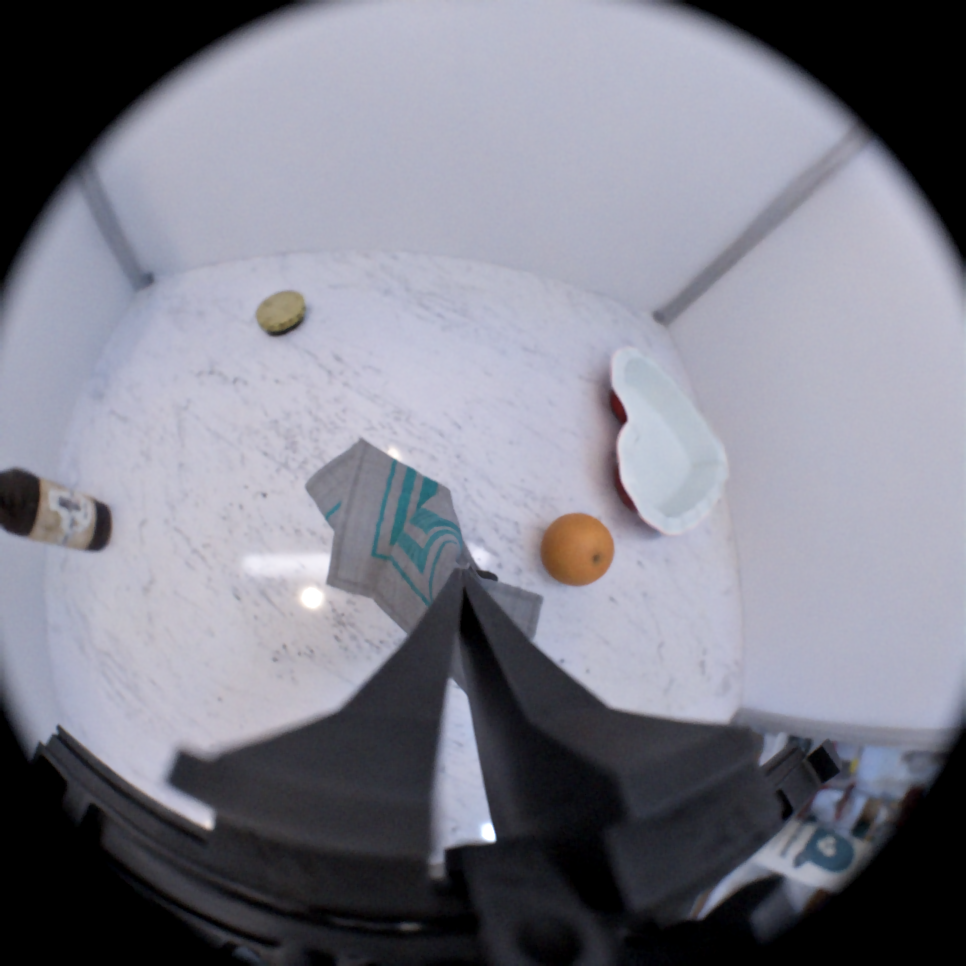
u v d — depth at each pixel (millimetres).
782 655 286
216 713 161
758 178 161
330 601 229
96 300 128
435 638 57
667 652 312
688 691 308
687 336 471
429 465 287
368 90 110
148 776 92
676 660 313
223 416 233
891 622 129
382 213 288
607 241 353
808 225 162
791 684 256
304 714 192
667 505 344
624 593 314
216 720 158
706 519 391
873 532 176
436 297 349
